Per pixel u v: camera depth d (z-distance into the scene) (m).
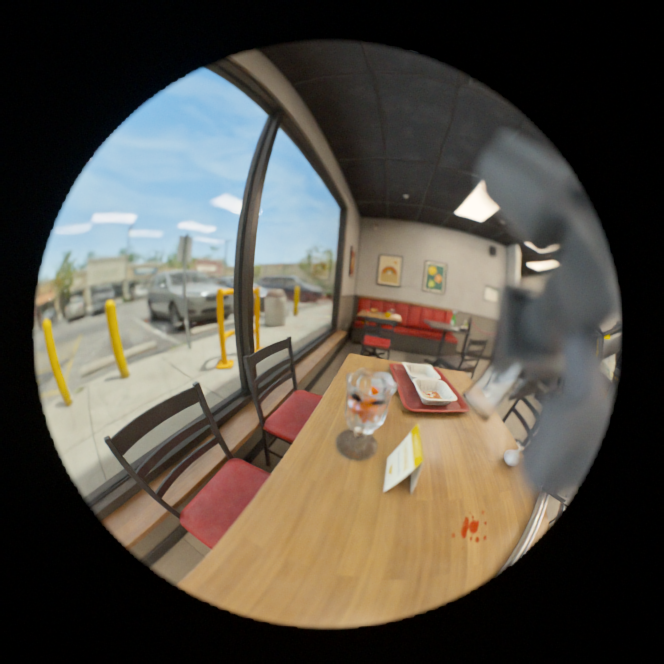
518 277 2.069
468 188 1.245
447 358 1.805
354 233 2.887
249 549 0.112
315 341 2.012
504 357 0.090
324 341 2.169
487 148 0.458
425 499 0.221
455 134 0.524
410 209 2.433
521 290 0.086
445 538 0.113
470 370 1.594
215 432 0.490
